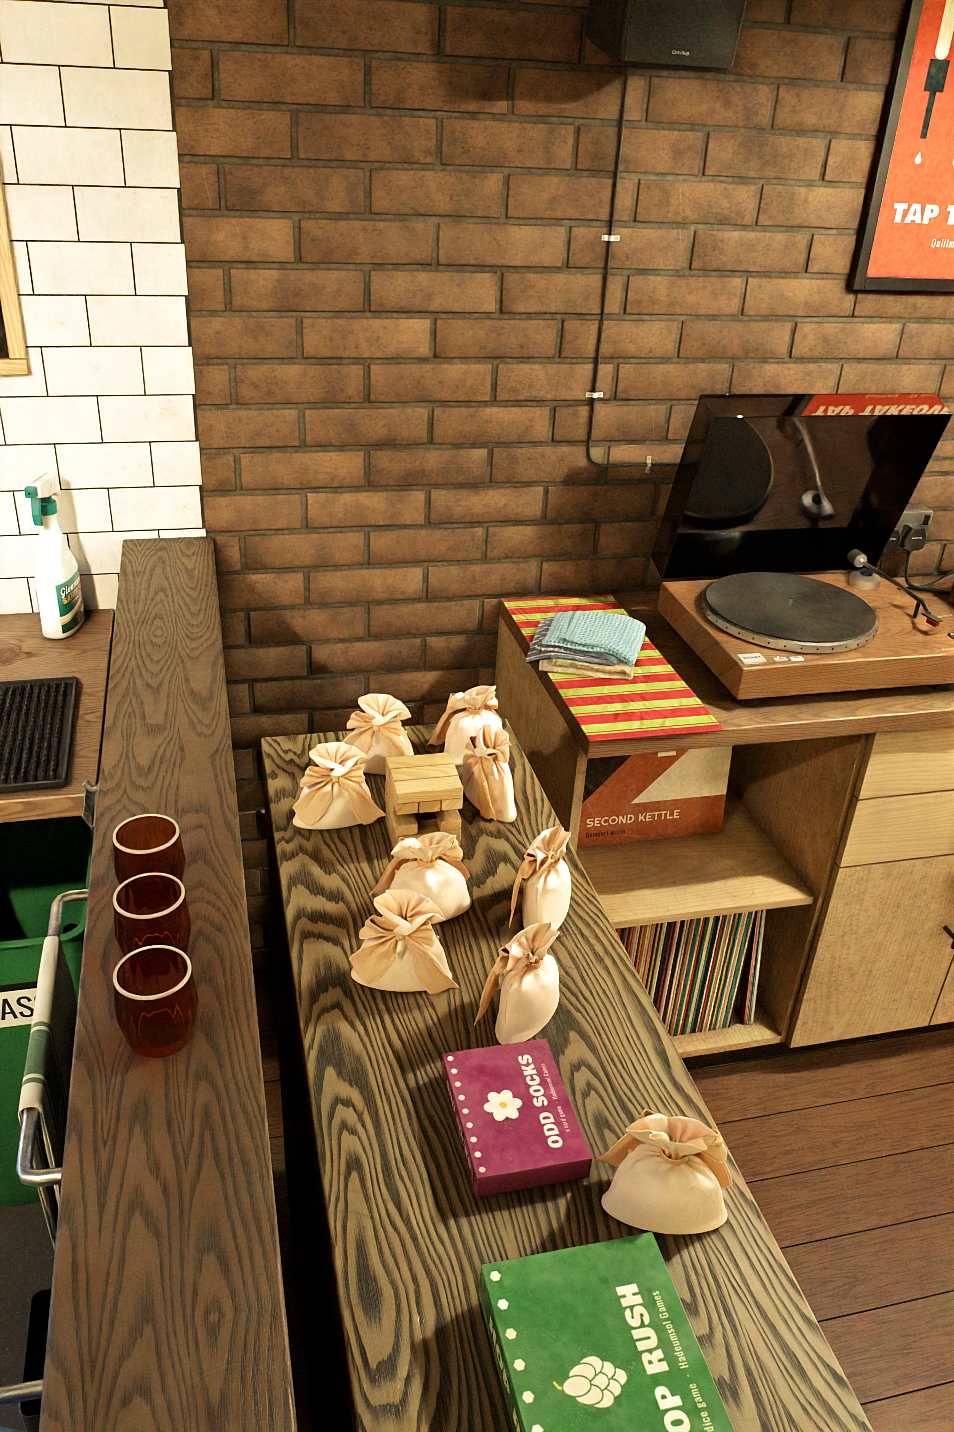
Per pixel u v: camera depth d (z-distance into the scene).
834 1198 2.032
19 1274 1.824
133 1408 0.668
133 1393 0.675
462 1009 1.042
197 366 1.786
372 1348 0.757
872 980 2.168
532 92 1.697
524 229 1.798
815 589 1.974
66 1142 0.833
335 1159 0.890
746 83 1.763
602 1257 0.780
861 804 1.914
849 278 1.975
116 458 1.830
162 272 1.704
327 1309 0.943
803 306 1.976
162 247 1.686
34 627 1.874
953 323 2.068
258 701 2.122
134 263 1.688
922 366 2.092
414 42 1.626
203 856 1.145
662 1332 0.734
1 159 1.578
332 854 1.240
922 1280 1.895
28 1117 0.973
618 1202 0.850
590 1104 0.951
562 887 1.134
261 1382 0.686
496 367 1.907
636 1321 0.740
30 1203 1.937
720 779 2.162
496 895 1.191
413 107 1.670
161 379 1.783
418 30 1.619
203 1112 0.863
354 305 1.796
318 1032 1.008
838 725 1.783
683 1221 0.833
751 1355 0.766
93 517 1.870
